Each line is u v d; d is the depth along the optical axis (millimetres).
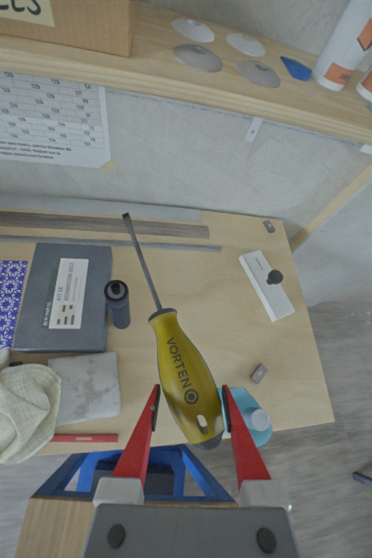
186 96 227
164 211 614
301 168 552
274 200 653
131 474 104
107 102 397
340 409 1275
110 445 388
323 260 911
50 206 551
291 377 506
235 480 1032
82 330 412
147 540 69
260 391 480
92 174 538
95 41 199
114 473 104
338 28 251
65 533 383
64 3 175
